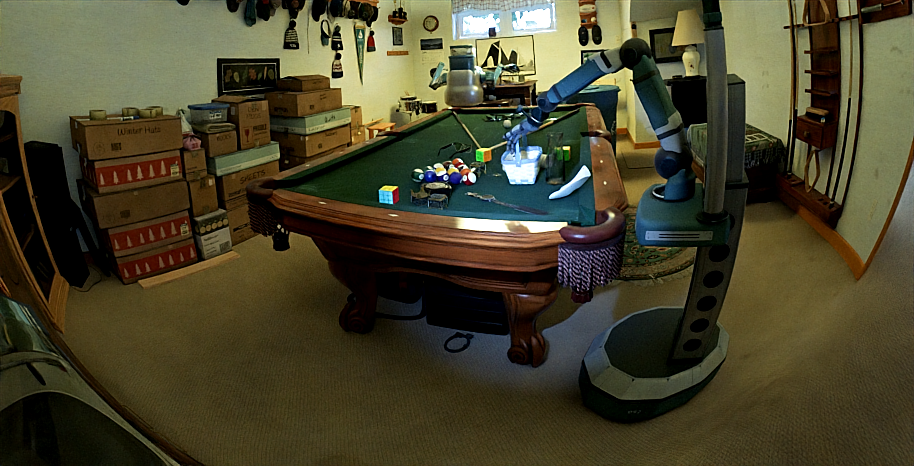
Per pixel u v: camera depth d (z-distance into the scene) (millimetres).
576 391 841
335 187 1484
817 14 1544
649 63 992
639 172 3226
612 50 1081
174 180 1851
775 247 1268
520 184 1421
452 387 981
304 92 3128
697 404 435
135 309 1135
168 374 744
